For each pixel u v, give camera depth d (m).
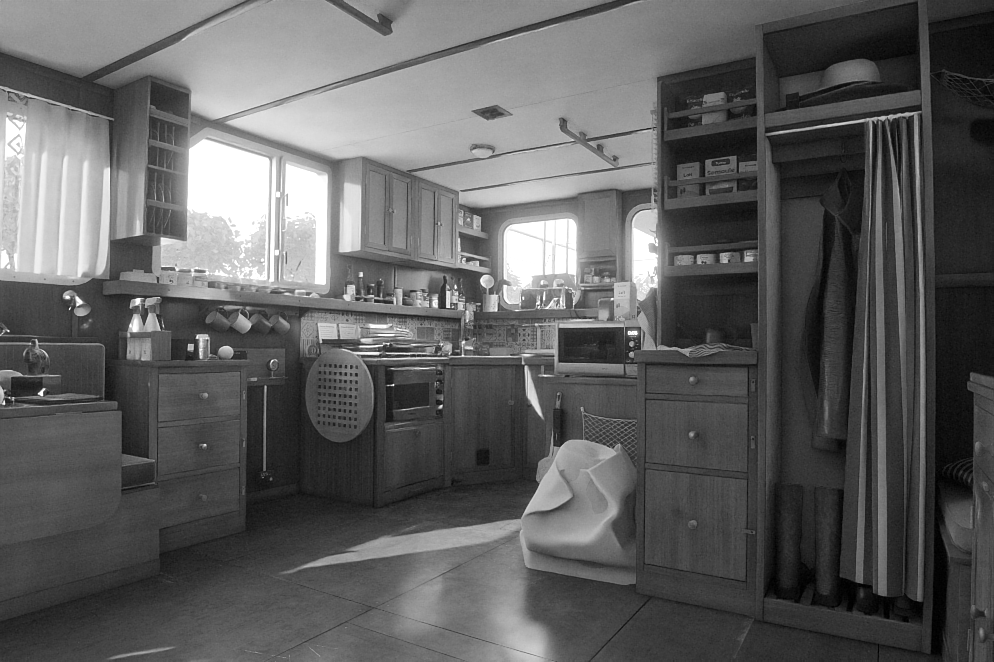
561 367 2.954
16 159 2.406
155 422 2.557
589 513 2.390
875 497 1.818
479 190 4.650
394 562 2.525
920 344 1.768
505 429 4.138
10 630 1.829
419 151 3.721
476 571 2.433
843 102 1.893
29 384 1.627
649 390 2.213
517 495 3.699
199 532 2.724
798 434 2.341
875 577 1.810
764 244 2.005
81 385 2.469
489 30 2.275
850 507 1.913
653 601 2.148
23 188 2.464
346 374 3.425
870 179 1.841
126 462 2.269
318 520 3.118
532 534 2.411
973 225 2.074
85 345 2.490
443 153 3.758
